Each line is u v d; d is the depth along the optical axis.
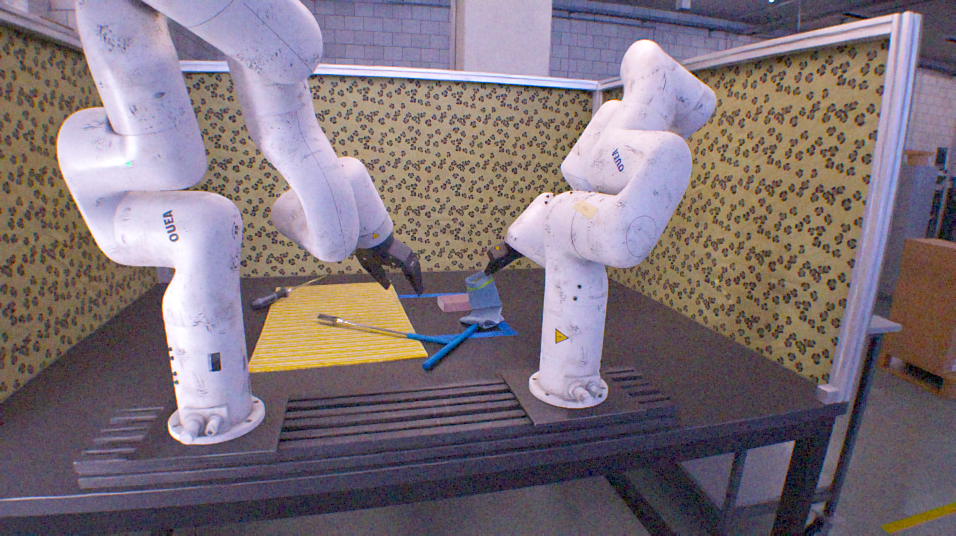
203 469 0.615
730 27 9.298
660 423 0.773
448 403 0.763
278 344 1.060
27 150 0.864
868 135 0.804
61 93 0.977
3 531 0.566
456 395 0.797
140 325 1.152
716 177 1.193
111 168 0.505
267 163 1.533
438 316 1.284
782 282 1.011
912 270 2.817
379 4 8.139
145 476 0.597
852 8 7.288
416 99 1.593
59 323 0.964
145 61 0.455
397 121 1.596
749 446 0.837
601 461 0.761
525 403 0.754
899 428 2.325
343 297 1.409
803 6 7.674
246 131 1.494
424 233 1.712
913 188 4.279
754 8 8.549
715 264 1.212
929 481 1.900
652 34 9.235
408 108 1.594
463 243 1.754
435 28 8.424
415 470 0.673
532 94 1.678
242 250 1.581
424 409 0.741
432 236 1.721
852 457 2.096
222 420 0.625
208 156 1.486
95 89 1.125
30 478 0.591
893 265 4.517
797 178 0.960
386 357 1.013
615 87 1.616
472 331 1.163
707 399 0.872
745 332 1.120
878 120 0.784
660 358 1.050
